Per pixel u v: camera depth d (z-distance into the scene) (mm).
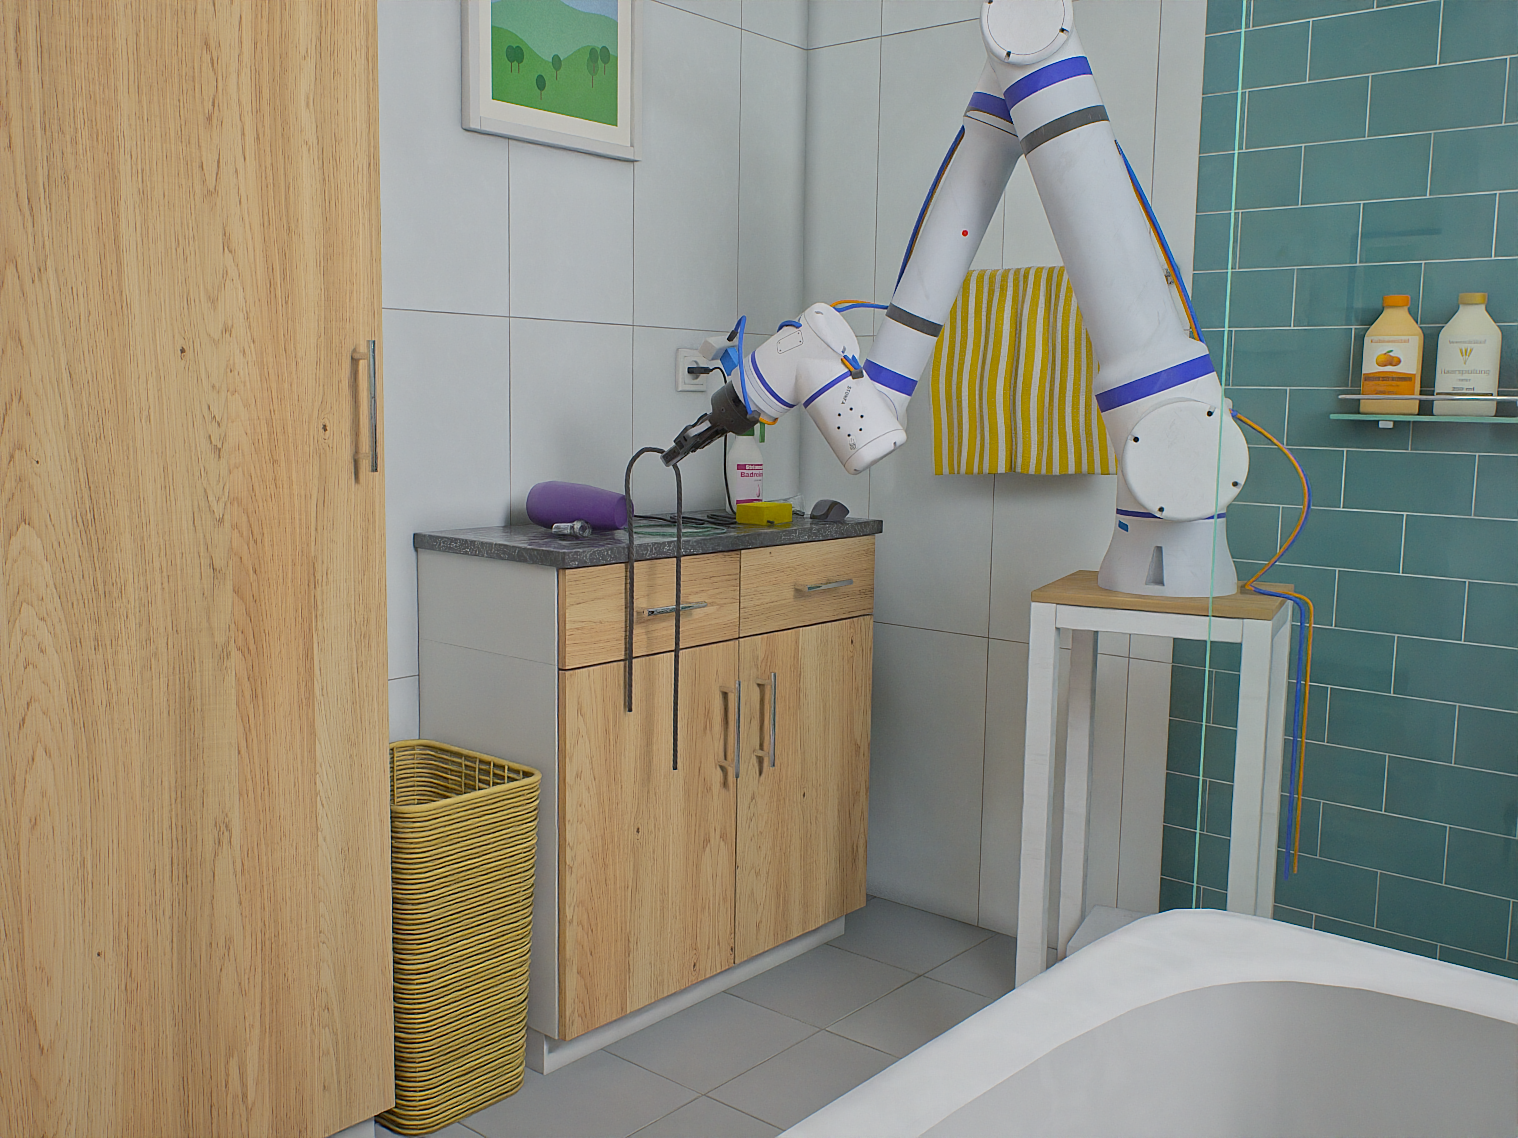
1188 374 1817
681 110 2690
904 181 2832
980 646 2807
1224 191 2414
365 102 1785
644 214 2640
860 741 2709
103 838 1610
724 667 2379
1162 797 2582
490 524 2425
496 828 2048
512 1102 2127
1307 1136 519
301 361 1749
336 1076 1886
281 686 1769
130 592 1609
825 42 2929
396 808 1933
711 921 2414
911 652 2916
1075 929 2339
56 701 1555
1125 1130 494
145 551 1618
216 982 1737
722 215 2806
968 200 2015
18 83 1467
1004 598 2763
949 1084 435
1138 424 1826
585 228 2530
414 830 1941
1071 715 2304
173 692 1659
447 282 2310
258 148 1679
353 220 1787
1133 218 1837
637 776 2239
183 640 1663
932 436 2732
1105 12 2528
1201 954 539
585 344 2556
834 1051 2310
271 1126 1816
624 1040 2338
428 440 2309
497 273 2387
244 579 1716
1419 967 530
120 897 1632
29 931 1556
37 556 1526
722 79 2770
